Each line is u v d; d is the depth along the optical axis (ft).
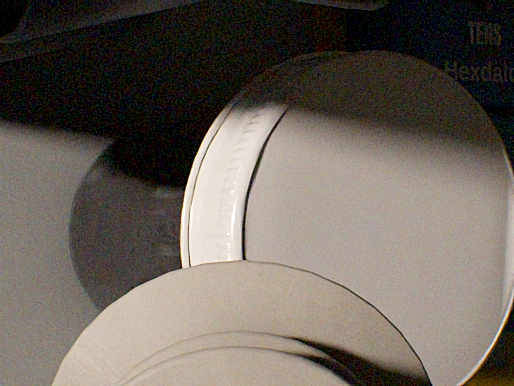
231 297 0.356
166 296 0.358
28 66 0.856
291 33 0.994
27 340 0.851
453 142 0.669
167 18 0.924
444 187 0.665
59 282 0.866
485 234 0.683
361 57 0.632
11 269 0.845
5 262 0.842
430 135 0.659
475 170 0.679
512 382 1.139
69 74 0.874
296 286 0.357
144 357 0.356
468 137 0.676
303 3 1.002
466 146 0.675
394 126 0.644
